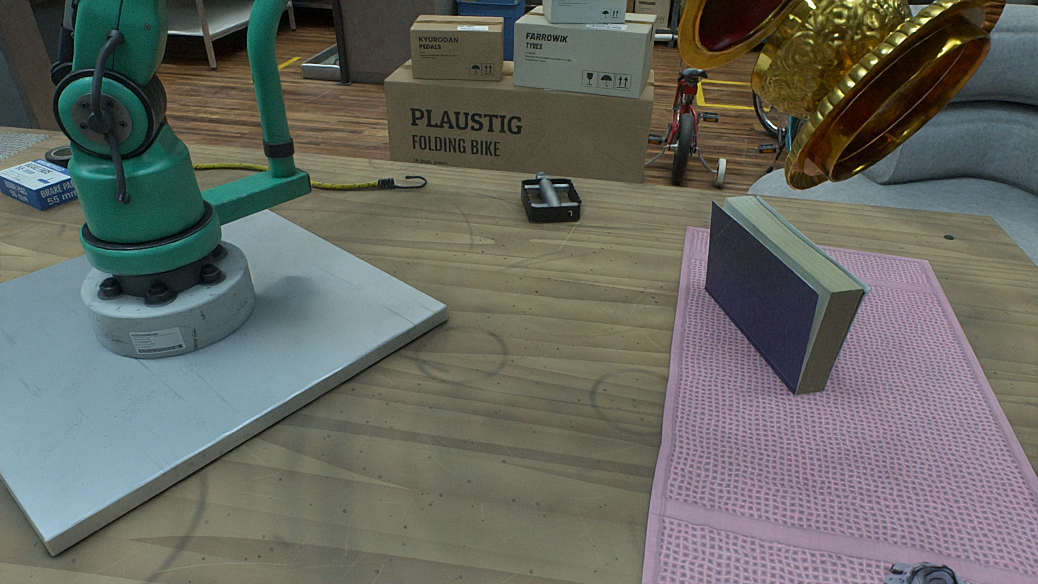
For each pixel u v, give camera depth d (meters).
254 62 0.634
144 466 0.483
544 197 0.881
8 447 0.495
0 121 2.412
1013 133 1.719
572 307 0.700
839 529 0.470
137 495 0.471
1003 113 1.733
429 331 0.659
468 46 2.184
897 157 1.698
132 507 0.471
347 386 0.589
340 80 4.358
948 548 0.458
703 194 0.944
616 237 0.831
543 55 2.123
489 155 2.309
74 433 0.509
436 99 2.232
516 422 0.556
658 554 0.450
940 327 0.679
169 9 5.073
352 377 0.599
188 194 0.566
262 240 0.767
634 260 0.785
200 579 0.430
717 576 0.437
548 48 2.106
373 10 4.057
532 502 0.488
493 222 0.858
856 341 0.656
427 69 2.228
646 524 0.474
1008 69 1.635
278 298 0.668
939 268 0.785
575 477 0.508
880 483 0.506
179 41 5.175
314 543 0.455
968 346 0.653
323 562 0.443
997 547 0.460
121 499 0.462
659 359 0.630
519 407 0.571
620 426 0.555
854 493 0.497
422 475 0.507
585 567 0.444
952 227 0.875
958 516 0.481
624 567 0.444
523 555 0.450
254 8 0.617
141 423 0.519
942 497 0.496
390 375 0.603
